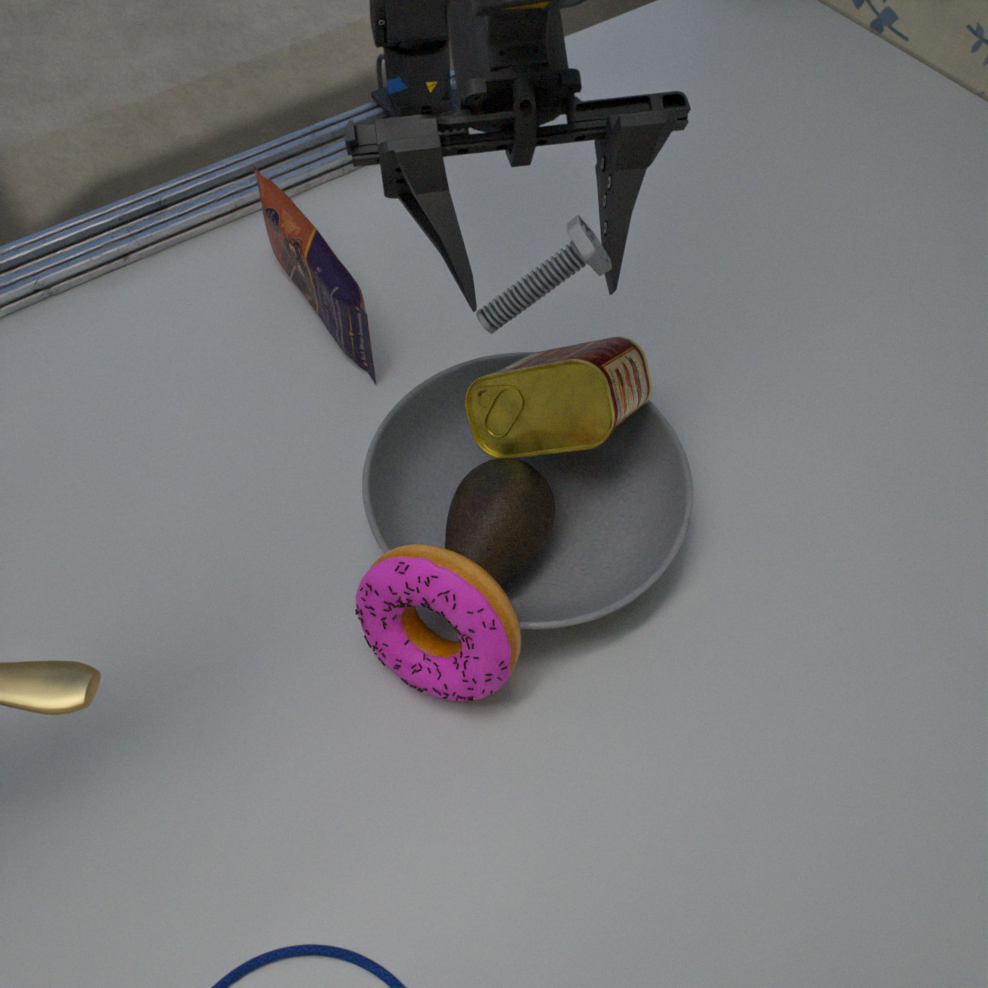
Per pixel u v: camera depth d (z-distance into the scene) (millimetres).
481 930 479
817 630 578
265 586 592
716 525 621
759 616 583
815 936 479
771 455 654
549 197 813
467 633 492
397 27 741
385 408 676
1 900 486
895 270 763
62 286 737
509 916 483
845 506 630
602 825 510
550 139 439
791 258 770
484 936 478
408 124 413
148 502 628
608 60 935
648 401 621
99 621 578
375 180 824
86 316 727
